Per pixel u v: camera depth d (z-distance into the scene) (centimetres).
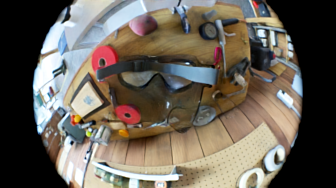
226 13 16.1
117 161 39.7
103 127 44.1
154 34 22.4
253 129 26.0
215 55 26.4
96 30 67.6
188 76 16.8
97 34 72.2
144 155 41.4
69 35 15.7
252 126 27.6
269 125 19.4
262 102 32.3
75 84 27.2
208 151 31.6
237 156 20.4
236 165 17.3
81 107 33.6
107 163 36.0
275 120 17.4
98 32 70.8
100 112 39.2
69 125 55.1
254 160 13.2
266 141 14.6
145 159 38.7
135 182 20.3
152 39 23.4
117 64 17.7
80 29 18.1
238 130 31.6
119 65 18.2
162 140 47.5
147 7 12.5
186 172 25.1
